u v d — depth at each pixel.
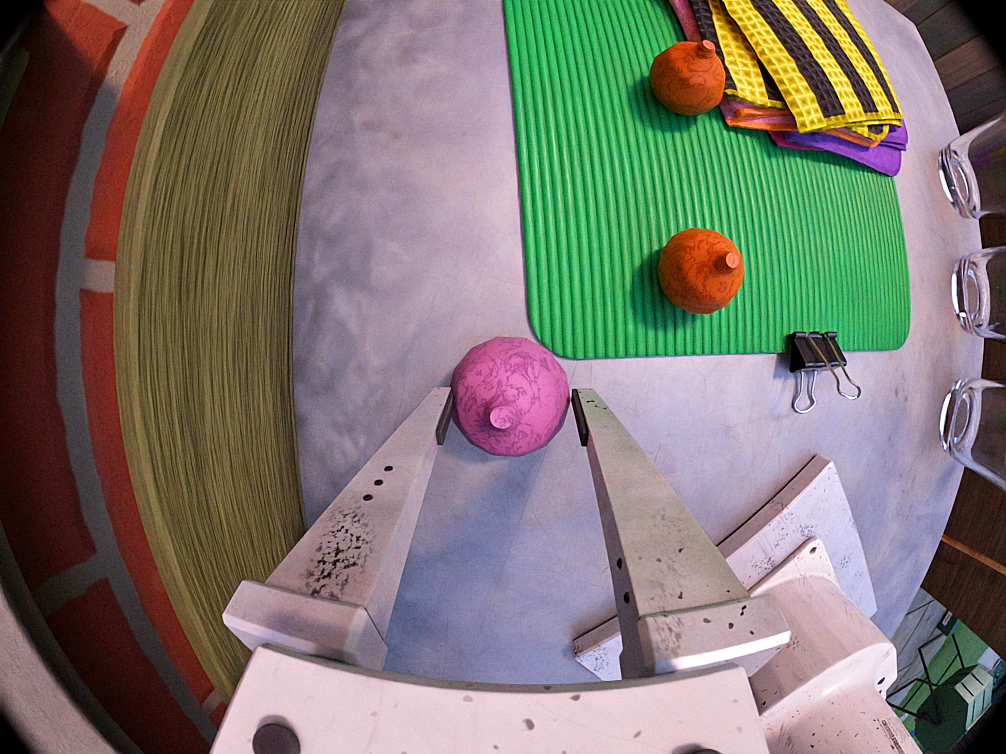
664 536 0.075
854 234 0.142
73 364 0.076
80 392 0.080
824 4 0.085
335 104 0.163
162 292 0.097
